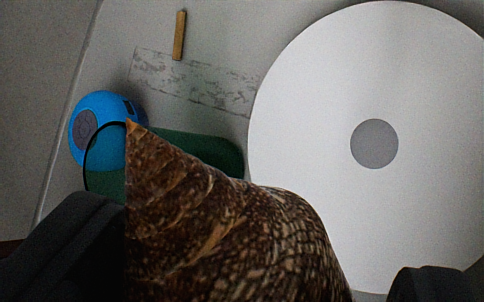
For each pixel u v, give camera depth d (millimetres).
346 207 333
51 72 614
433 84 330
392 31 354
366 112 346
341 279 67
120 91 503
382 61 351
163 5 505
